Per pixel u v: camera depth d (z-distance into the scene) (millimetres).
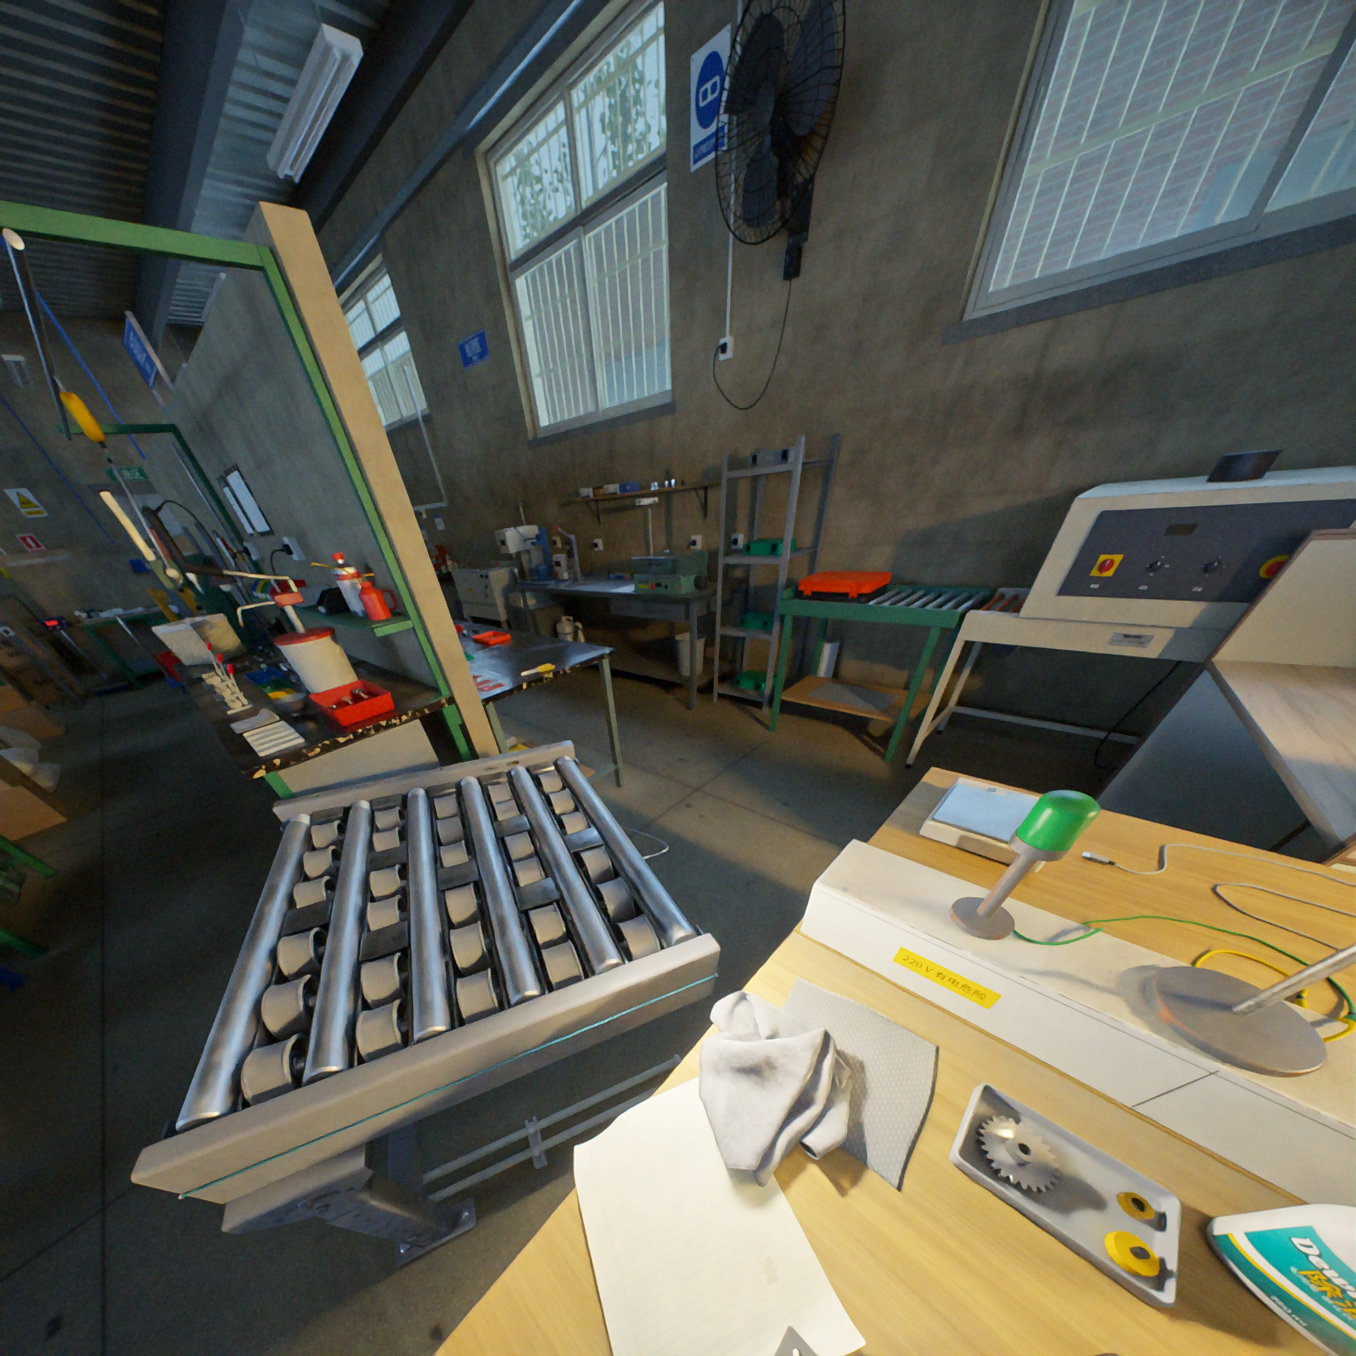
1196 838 773
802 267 2164
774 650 2905
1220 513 1345
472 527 5117
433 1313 976
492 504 4663
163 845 2634
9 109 2998
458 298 3577
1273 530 1301
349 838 1059
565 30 2274
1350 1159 364
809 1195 446
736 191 2015
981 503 2189
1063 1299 376
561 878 922
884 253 1967
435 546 5730
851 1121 492
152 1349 976
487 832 1063
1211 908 660
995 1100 491
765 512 2887
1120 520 1481
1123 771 1761
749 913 1777
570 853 1028
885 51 1697
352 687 1679
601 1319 393
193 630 2322
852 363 2229
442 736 1997
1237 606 1424
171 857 2523
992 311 1908
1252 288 1478
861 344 2170
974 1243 407
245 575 1423
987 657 2509
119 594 5663
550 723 3493
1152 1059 431
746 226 2219
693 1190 458
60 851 2699
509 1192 1134
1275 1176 412
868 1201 438
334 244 4173
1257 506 1297
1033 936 516
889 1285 392
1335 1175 378
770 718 3167
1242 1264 367
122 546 5517
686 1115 513
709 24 1950
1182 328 1597
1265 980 569
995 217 1779
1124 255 1644
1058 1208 418
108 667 5863
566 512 4034
